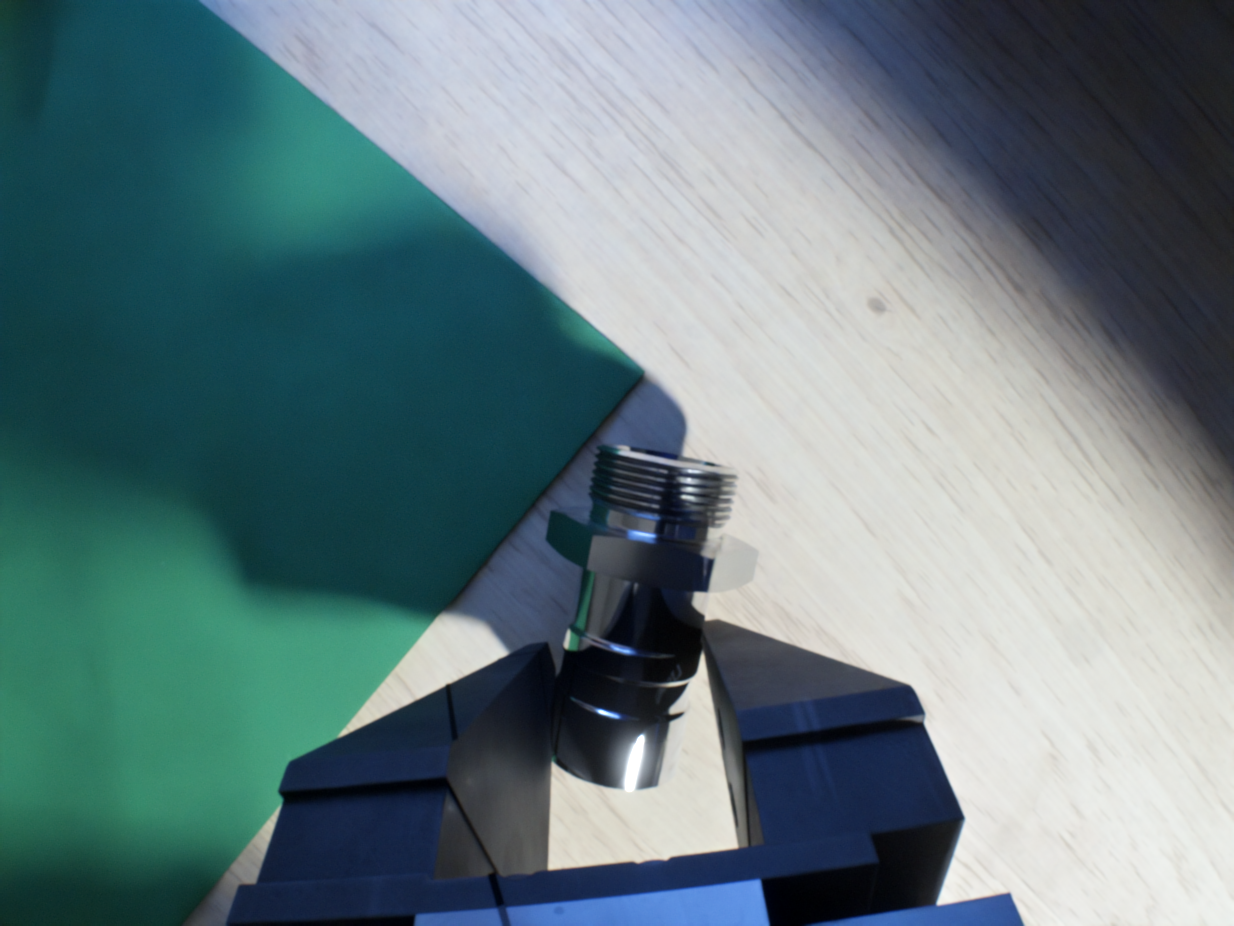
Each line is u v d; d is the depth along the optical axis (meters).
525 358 0.196
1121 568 0.192
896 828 0.082
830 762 0.090
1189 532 0.190
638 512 0.159
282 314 0.200
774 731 0.093
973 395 0.192
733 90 0.191
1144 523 0.191
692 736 0.202
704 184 0.193
